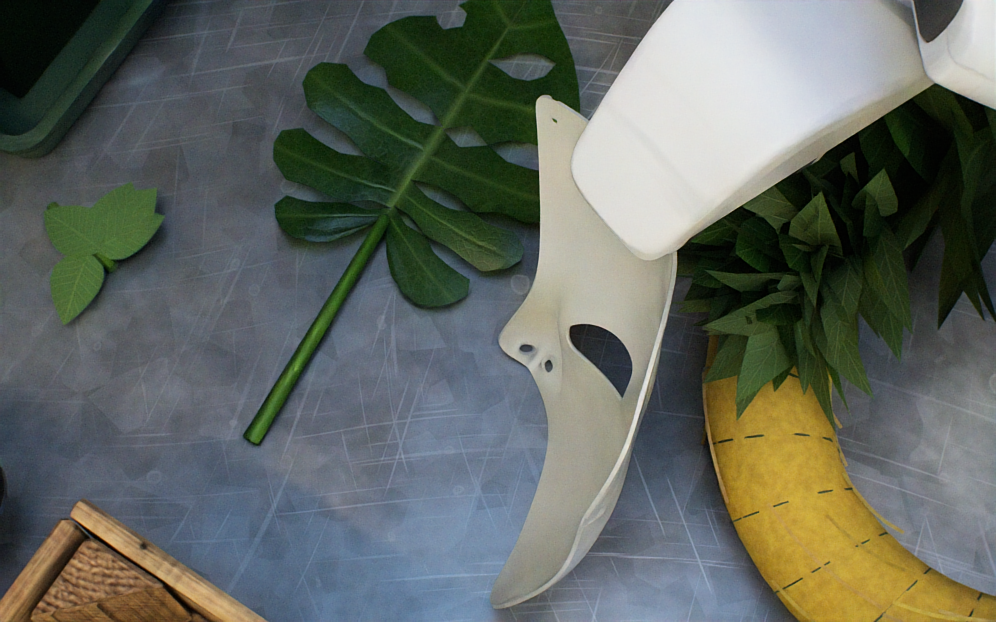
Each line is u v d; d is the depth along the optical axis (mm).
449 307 788
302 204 797
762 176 495
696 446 761
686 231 509
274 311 792
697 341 777
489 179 795
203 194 812
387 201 797
